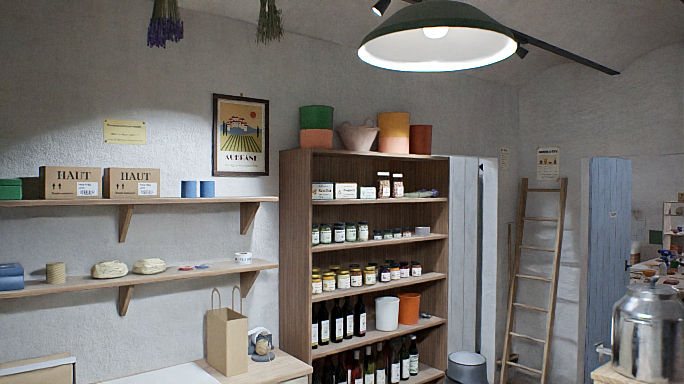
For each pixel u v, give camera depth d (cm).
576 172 403.1
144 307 234.5
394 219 341.6
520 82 432.8
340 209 310.4
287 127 285.7
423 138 326.6
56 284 194.9
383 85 334.9
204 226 253.8
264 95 275.5
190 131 248.2
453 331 466.0
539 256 430.2
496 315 427.6
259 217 274.6
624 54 349.7
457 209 461.9
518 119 445.7
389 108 338.9
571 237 406.7
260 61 273.4
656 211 863.6
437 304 337.8
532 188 435.5
